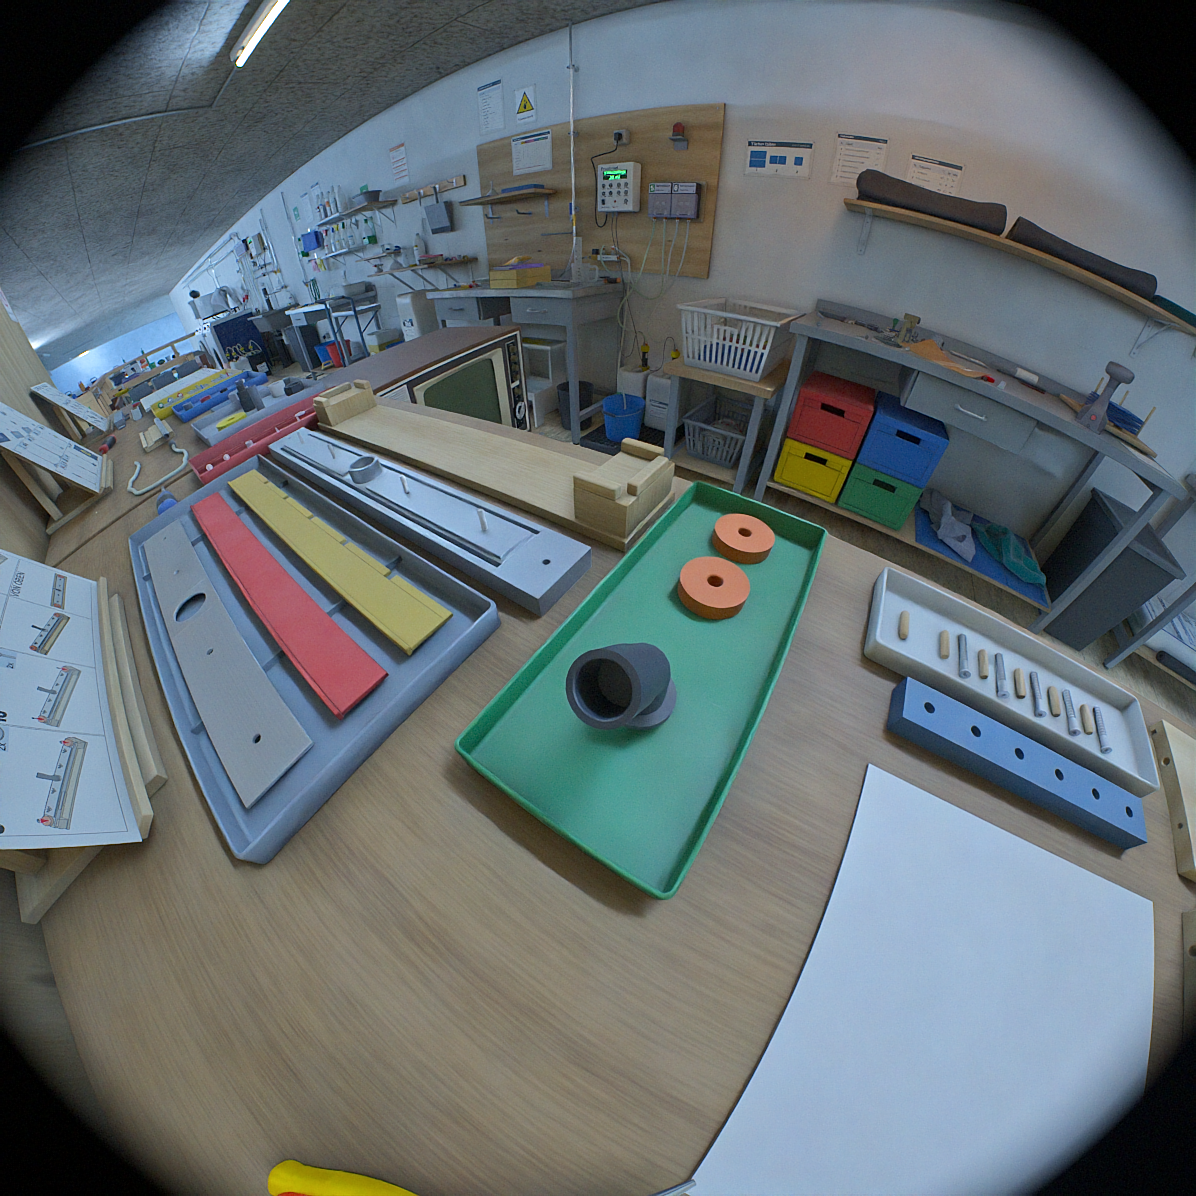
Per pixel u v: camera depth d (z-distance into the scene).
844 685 0.253
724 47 0.874
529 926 0.162
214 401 0.795
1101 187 0.512
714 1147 0.088
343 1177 0.065
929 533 1.460
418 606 0.283
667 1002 0.137
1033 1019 0.095
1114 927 0.109
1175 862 0.118
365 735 0.208
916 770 0.207
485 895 0.171
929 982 0.124
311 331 3.894
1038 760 0.181
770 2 0.657
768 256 1.480
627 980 0.145
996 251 0.919
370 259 2.651
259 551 0.333
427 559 0.342
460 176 1.862
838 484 1.503
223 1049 0.096
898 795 0.195
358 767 0.213
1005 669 0.248
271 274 3.730
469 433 0.494
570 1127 0.098
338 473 0.411
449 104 1.515
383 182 2.129
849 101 0.838
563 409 2.317
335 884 0.167
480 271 2.360
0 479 0.325
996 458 1.414
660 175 1.425
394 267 2.385
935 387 1.038
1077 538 1.192
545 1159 0.088
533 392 2.262
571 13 0.893
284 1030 0.112
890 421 1.219
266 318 3.619
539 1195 0.076
